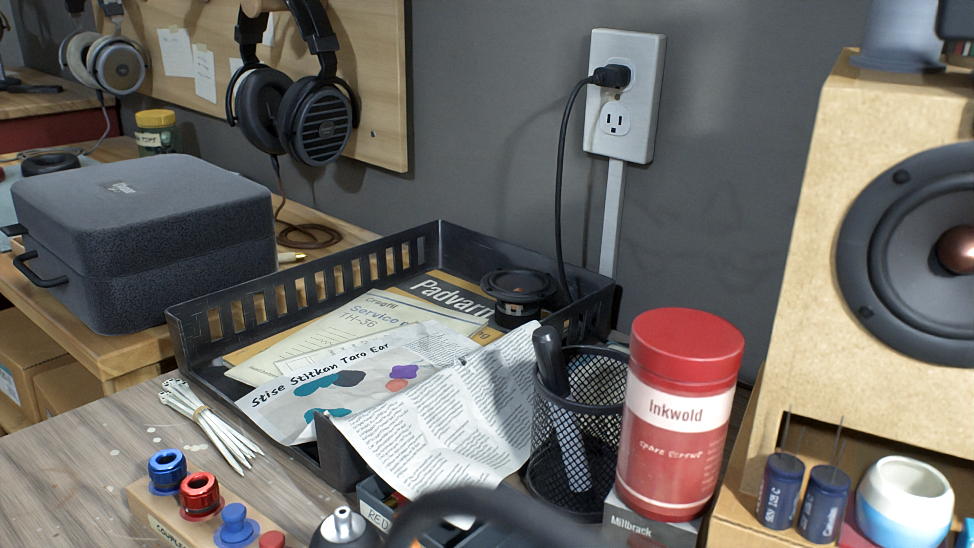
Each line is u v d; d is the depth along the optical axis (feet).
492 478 1.667
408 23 2.843
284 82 3.115
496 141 2.717
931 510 1.093
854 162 1.014
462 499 0.445
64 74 5.317
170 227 2.370
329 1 2.956
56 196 2.505
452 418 1.823
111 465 1.826
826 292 1.094
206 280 2.519
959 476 1.336
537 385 1.630
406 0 2.815
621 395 2.120
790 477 1.149
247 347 2.276
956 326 1.025
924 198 0.981
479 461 1.731
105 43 3.881
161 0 3.856
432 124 2.918
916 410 1.097
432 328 2.382
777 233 2.103
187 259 2.452
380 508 1.588
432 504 0.466
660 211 2.339
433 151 2.960
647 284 2.454
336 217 3.550
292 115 2.775
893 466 1.199
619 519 1.345
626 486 1.317
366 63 2.916
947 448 1.097
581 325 2.543
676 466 1.241
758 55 1.993
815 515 1.152
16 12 5.595
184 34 3.798
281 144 2.946
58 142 4.605
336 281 2.883
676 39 2.135
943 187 0.965
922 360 1.060
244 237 2.575
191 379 2.159
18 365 3.766
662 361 1.175
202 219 2.441
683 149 2.222
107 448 1.887
